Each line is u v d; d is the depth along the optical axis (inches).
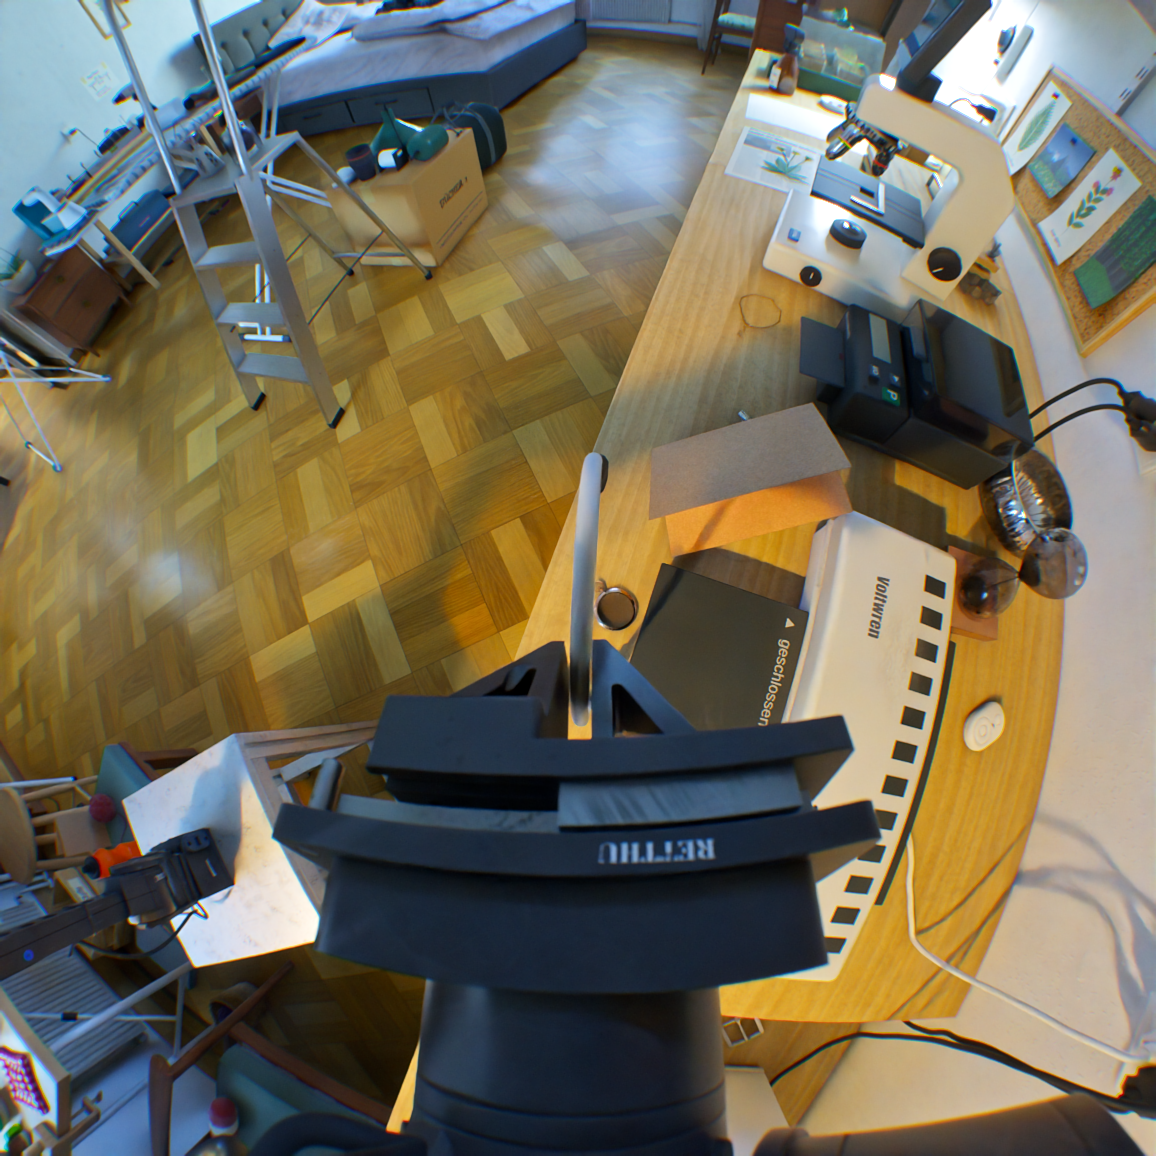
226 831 18.66
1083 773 9.97
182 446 53.25
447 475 48.98
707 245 18.69
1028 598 13.82
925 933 10.88
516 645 44.30
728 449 13.68
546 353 52.48
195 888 15.36
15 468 58.48
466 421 50.56
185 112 23.78
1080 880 8.01
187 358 58.39
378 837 2.45
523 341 53.14
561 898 2.27
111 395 58.99
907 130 9.36
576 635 4.56
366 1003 34.40
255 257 30.98
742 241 18.79
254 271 62.90
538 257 57.32
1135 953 4.82
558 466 48.62
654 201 60.58
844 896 9.45
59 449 57.43
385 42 54.18
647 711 4.20
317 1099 19.61
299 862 19.11
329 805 2.85
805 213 16.95
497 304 55.09
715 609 13.14
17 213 16.57
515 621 44.86
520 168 65.09
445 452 49.70
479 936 2.09
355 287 58.27
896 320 16.28
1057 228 13.17
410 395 51.97
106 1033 21.44
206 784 19.34
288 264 62.11
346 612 45.77
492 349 53.06
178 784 19.30
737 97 24.71
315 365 44.06
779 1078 12.31
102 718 43.34
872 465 15.50
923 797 12.39
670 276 18.10
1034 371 16.75
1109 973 5.21
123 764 28.85
